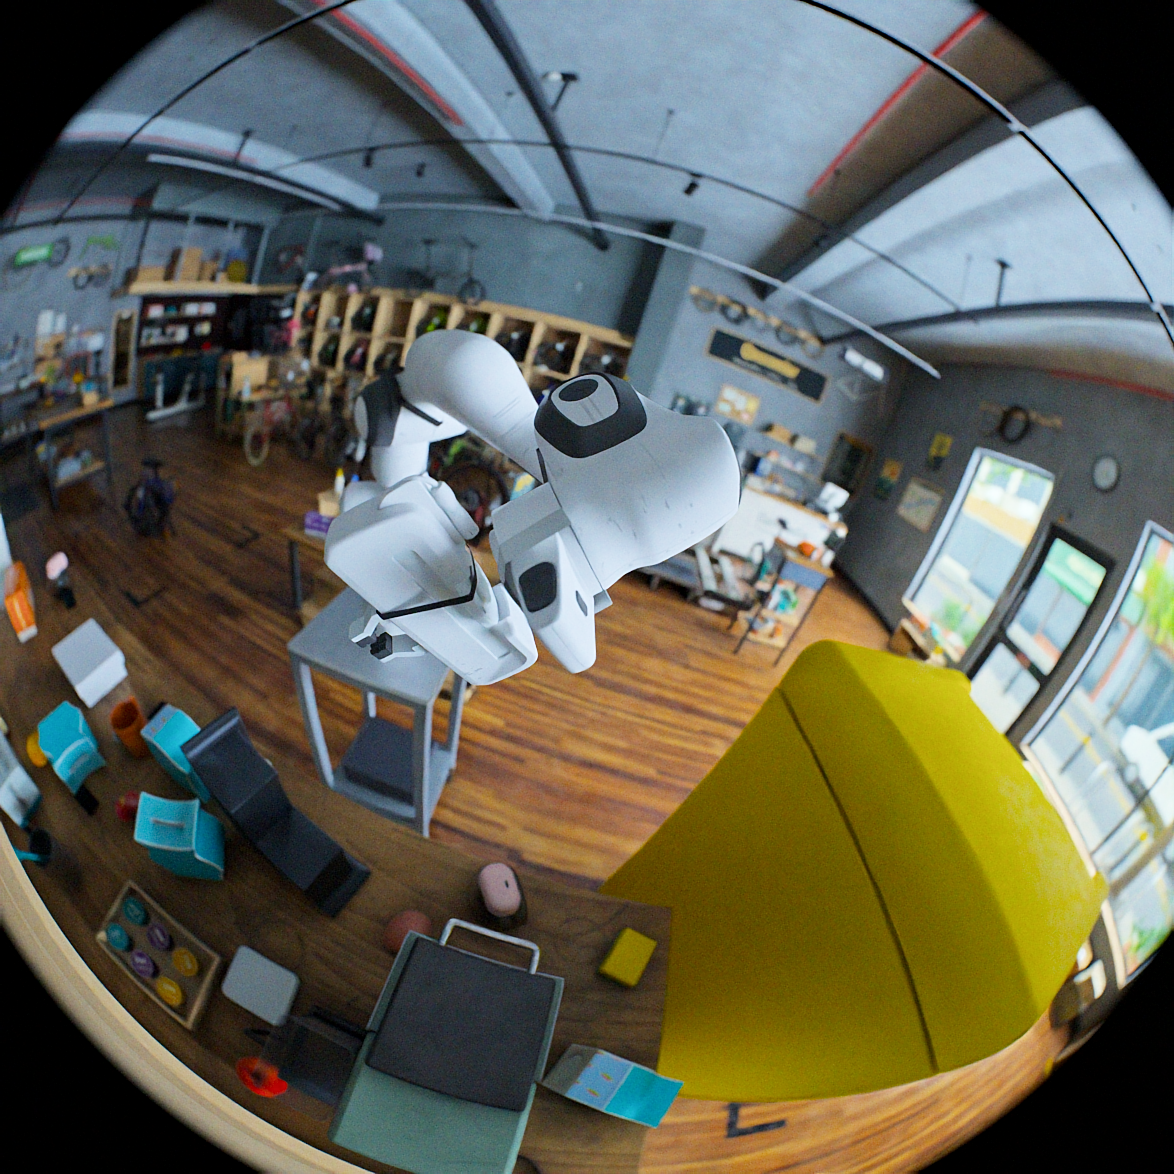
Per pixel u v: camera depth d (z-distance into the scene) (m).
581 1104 0.221
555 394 0.307
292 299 5.090
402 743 1.296
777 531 4.905
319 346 5.526
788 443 6.067
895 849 0.378
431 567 0.253
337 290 5.197
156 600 1.586
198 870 0.305
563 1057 0.279
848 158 1.568
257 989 0.217
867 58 0.546
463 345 0.414
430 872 0.513
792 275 3.962
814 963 0.387
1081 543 1.909
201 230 3.647
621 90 1.662
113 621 0.568
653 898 0.913
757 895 0.586
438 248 4.904
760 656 3.177
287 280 5.181
